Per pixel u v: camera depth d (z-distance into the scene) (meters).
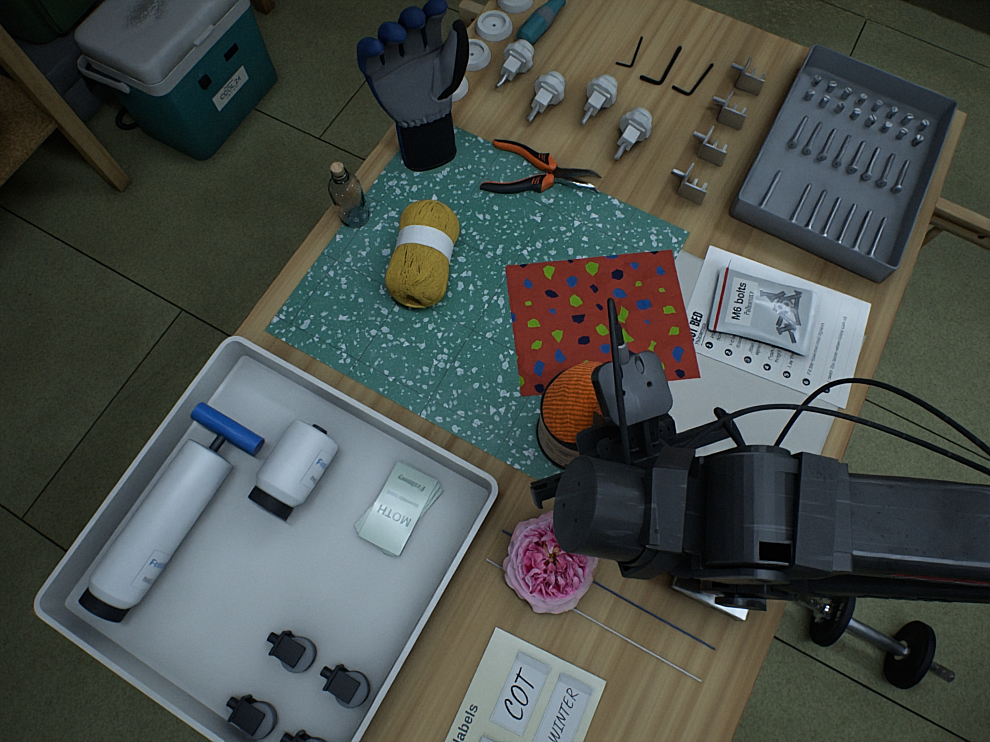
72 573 0.671
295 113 1.830
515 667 0.657
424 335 0.785
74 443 1.503
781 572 0.351
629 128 0.852
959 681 1.318
